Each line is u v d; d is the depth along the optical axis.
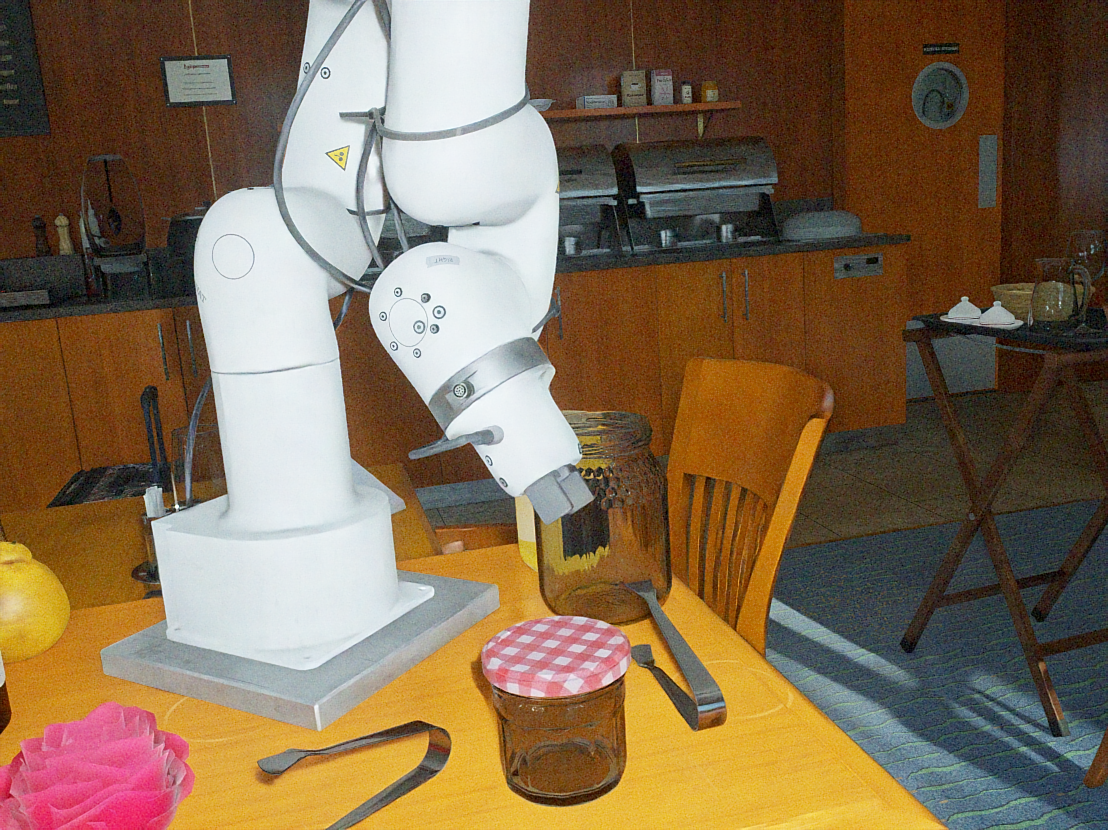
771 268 4.064
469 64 0.561
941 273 5.107
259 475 0.628
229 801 0.508
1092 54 5.029
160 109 4.025
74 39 3.905
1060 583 2.519
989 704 2.227
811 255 4.096
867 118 4.852
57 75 3.914
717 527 1.432
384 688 0.616
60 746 0.472
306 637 0.628
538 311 0.656
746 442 1.386
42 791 0.438
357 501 0.670
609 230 4.327
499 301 0.609
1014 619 2.147
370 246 0.684
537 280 0.653
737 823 0.462
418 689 0.611
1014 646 2.487
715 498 1.438
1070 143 5.091
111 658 0.651
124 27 3.940
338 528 0.626
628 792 0.491
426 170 0.570
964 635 2.565
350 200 0.709
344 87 0.699
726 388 1.445
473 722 0.568
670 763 0.514
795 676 2.414
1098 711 2.168
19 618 0.670
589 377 3.959
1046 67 4.980
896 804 0.474
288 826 0.483
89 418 3.533
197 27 4.003
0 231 3.964
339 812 0.492
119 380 3.534
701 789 0.490
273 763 0.444
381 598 0.659
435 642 0.658
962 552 2.255
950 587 2.865
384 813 0.488
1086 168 5.141
